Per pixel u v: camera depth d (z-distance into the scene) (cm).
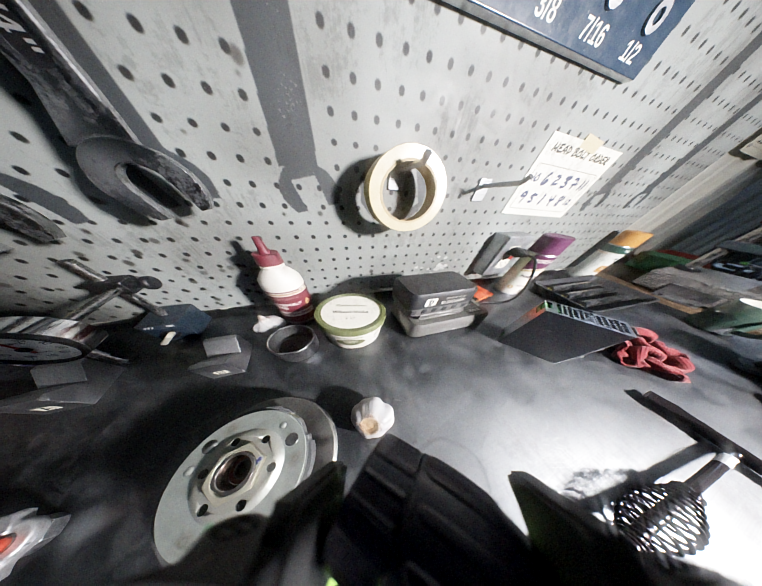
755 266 46.4
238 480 12.7
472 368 27.9
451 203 28.7
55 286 22.2
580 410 23.6
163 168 13.9
